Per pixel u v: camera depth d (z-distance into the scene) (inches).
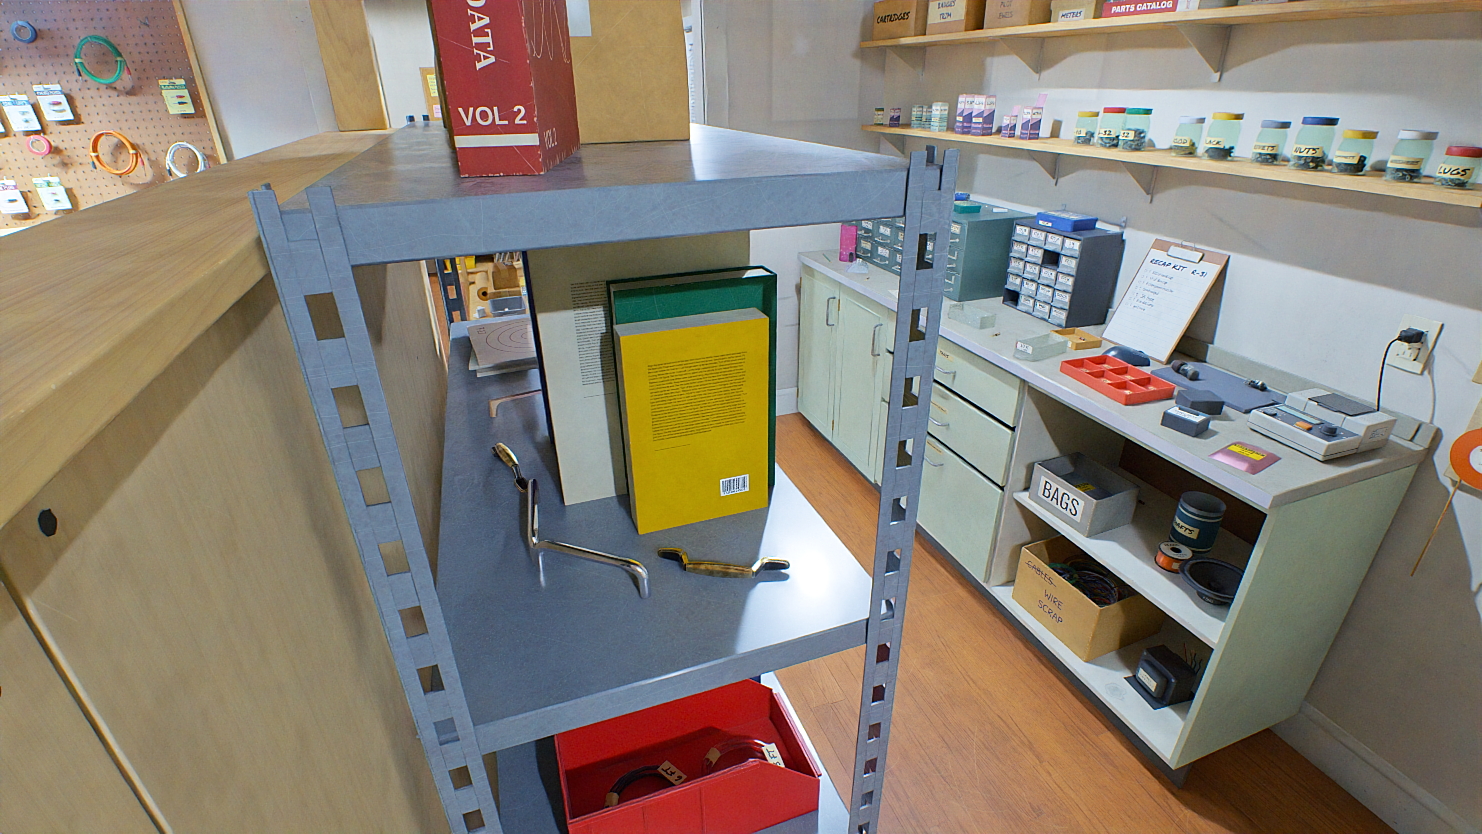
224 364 12.01
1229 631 56.56
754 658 21.61
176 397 10.08
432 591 16.65
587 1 22.61
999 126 97.27
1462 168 46.07
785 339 137.27
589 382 27.19
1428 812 59.03
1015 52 86.63
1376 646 61.86
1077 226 81.09
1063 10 75.00
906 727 73.96
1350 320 59.92
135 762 7.61
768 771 28.19
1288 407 58.87
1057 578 77.23
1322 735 67.10
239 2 88.25
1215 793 65.96
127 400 7.49
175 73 88.37
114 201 17.28
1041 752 70.74
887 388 102.01
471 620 22.90
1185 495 70.50
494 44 15.16
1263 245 65.99
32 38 80.56
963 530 89.44
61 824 6.31
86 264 10.68
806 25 113.84
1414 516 57.55
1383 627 61.08
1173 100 72.17
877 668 23.70
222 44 89.43
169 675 8.63
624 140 24.77
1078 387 67.80
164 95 88.03
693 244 26.29
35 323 7.90
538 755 33.33
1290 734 70.25
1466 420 53.16
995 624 87.69
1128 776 67.96
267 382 14.00
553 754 33.37
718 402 25.90
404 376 32.01
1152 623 77.69
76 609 7.10
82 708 7.04
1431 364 54.79
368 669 17.72
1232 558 69.09
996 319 87.13
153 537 8.83
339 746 14.47
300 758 12.30
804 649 22.23
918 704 76.68
